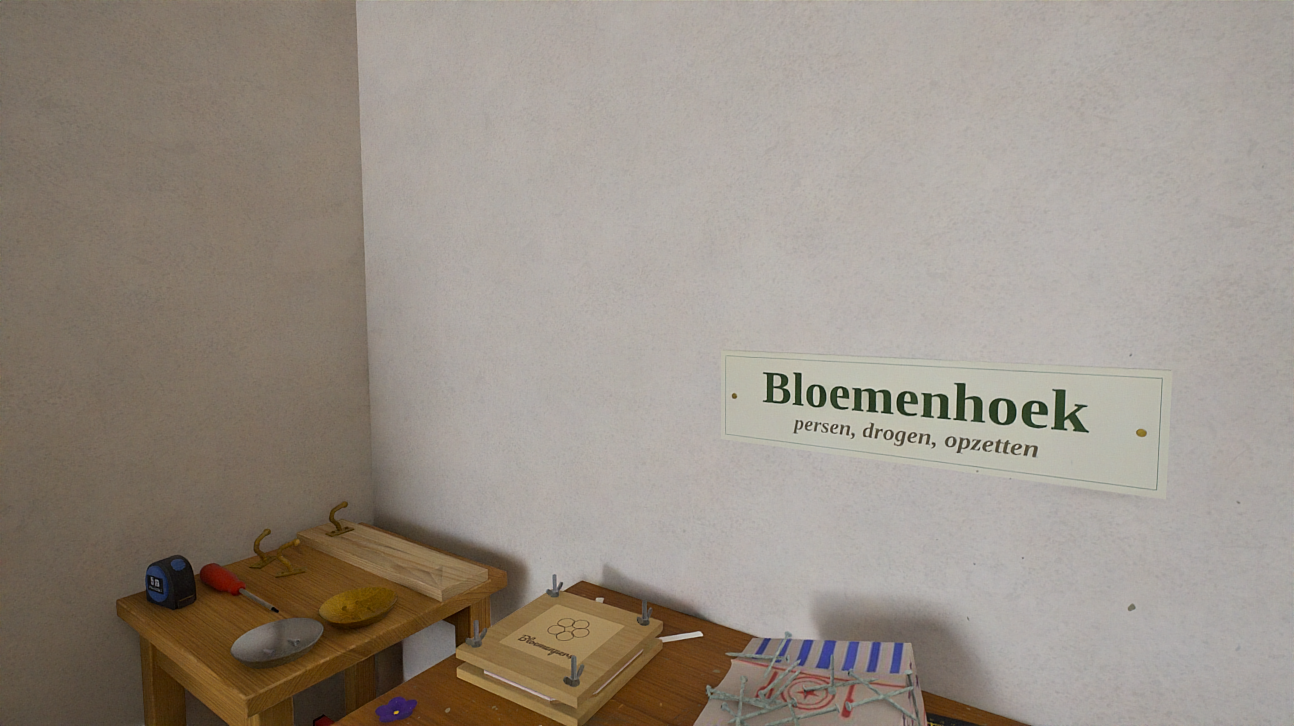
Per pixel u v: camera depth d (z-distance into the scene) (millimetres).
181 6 1023
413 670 1288
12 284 871
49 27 894
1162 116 574
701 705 691
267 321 1149
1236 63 544
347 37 1256
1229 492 563
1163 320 582
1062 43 613
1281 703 551
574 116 964
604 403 963
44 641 911
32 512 896
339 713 1289
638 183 905
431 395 1203
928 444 695
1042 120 626
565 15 963
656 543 923
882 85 709
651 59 880
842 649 606
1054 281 628
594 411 976
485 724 662
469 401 1141
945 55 671
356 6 1268
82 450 939
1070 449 621
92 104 935
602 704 689
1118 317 601
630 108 905
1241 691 566
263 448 1150
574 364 993
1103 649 622
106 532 966
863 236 730
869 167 722
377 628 857
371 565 1031
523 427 1066
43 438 903
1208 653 577
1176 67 567
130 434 986
